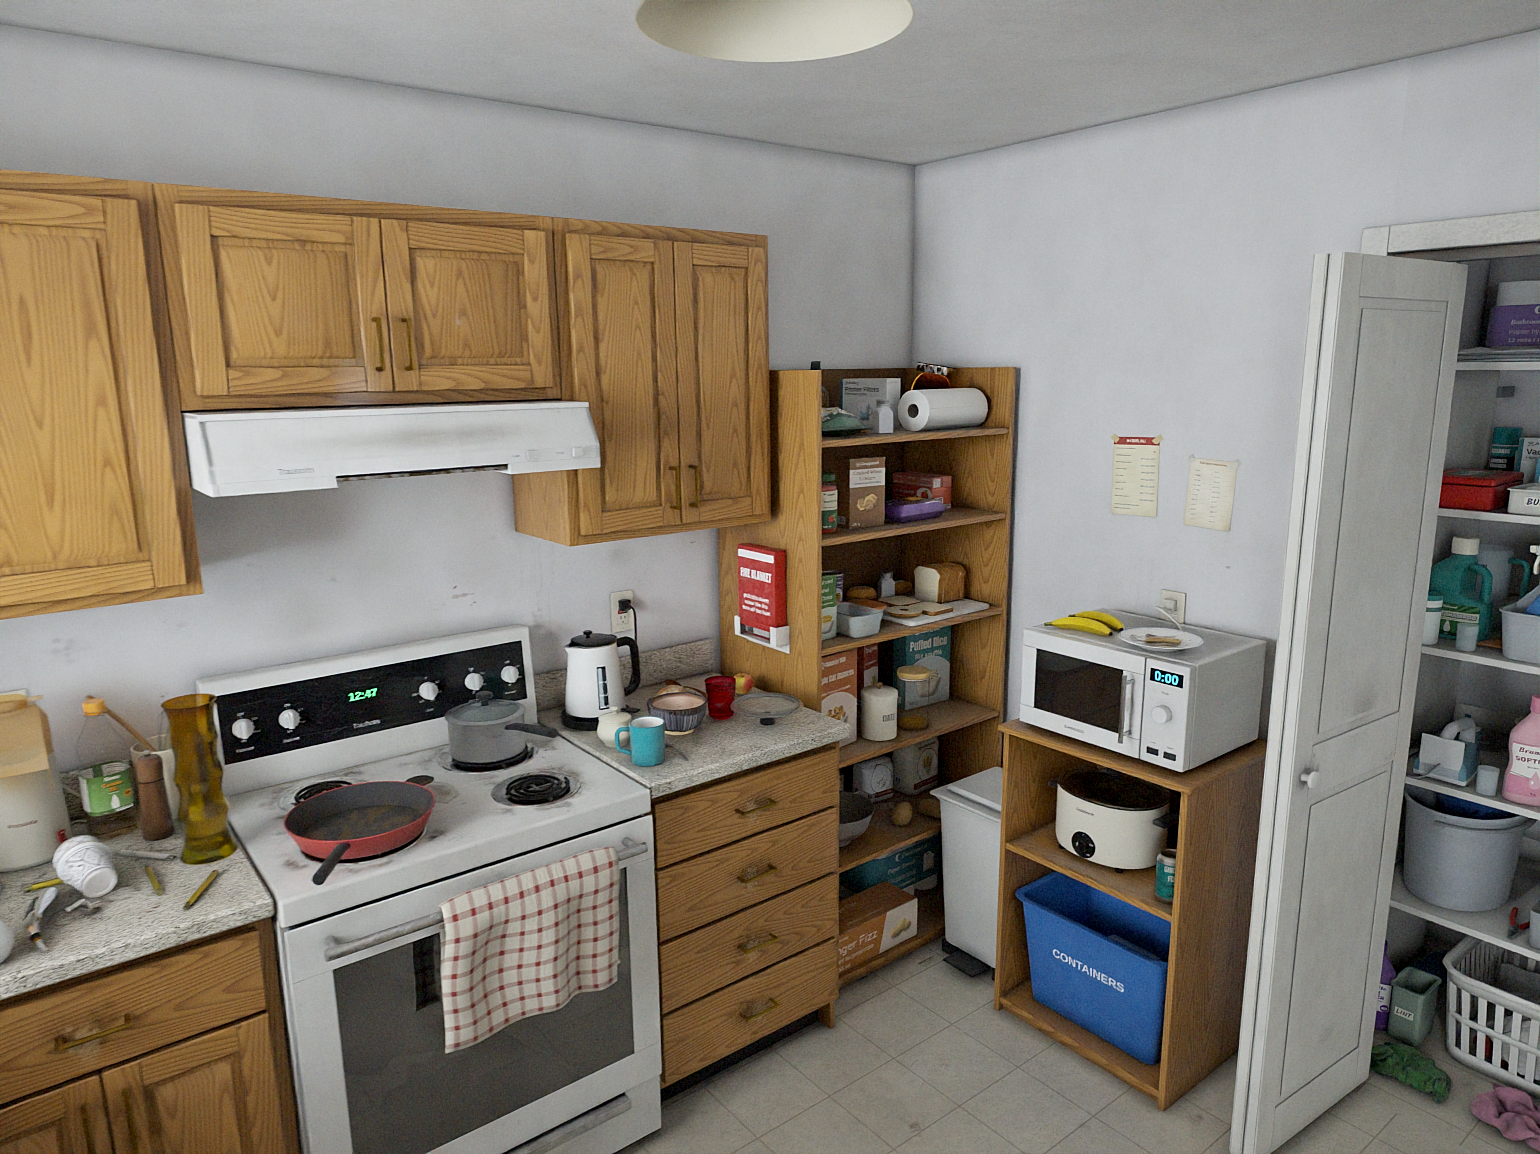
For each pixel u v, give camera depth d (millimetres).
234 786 2227
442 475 2492
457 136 2390
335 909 1839
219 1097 1804
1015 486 3149
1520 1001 2504
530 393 2277
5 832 1864
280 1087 1888
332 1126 1892
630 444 2433
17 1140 1626
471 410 2060
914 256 3348
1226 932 2569
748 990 2561
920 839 3120
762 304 2606
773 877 2555
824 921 2694
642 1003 2301
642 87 2331
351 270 1995
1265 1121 2307
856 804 3156
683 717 2502
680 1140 2433
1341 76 2281
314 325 1963
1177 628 2654
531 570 2678
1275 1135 2347
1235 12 1879
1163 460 2747
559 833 2105
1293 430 2467
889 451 3398
